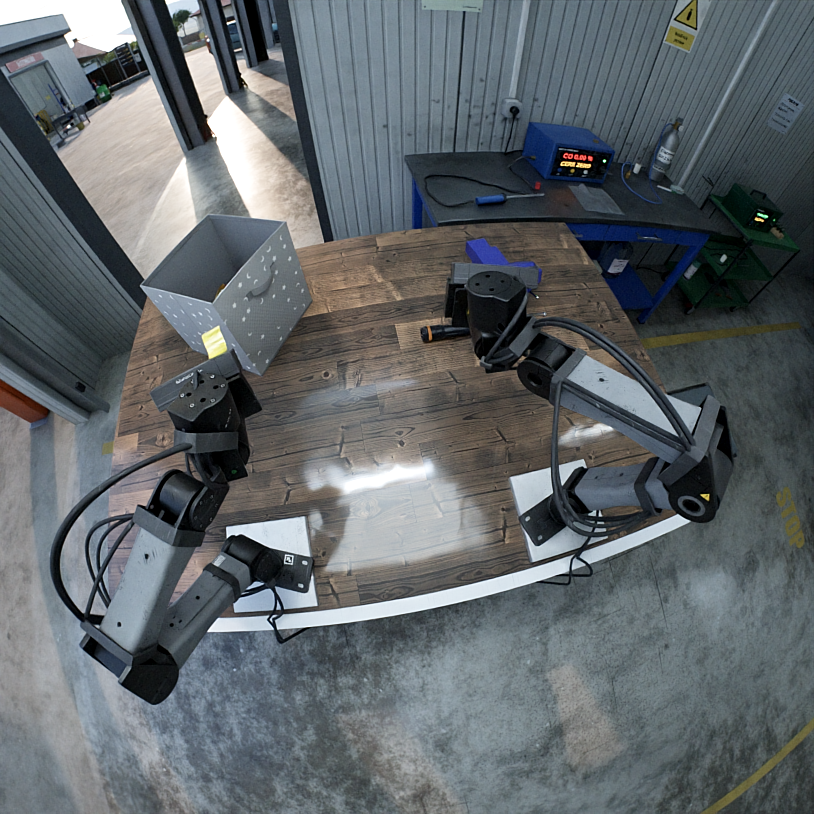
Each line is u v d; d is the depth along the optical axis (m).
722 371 1.894
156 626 0.289
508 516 0.696
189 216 2.632
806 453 1.623
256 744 1.106
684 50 0.766
